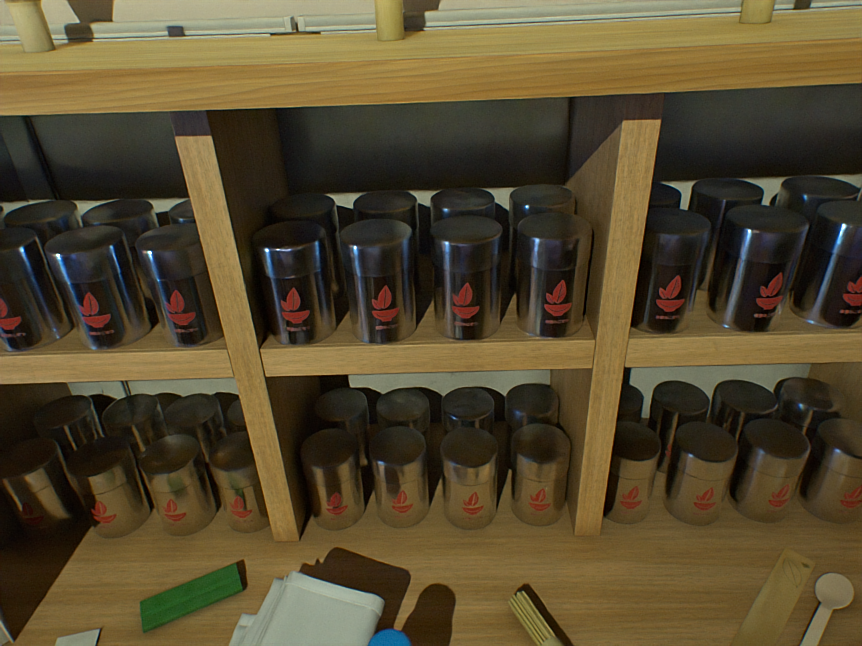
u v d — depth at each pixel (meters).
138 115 0.688
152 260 0.554
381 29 0.499
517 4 0.576
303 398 0.770
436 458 0.842
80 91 0.425
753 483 0.713
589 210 0.599
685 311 0.580
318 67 0.415
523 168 0.713
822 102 0.674
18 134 0.688
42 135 0.700
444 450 0.705
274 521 0.714
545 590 0.664
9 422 0.757
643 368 0.855
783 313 0.614
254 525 0.741
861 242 0.541
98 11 0.583
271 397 0.632
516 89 0.421
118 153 0.709
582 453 0.662
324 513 0.730
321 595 0.589
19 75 0.420
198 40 0.552
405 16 0.555
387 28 0.497
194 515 0.738
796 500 0.758
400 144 0.701
